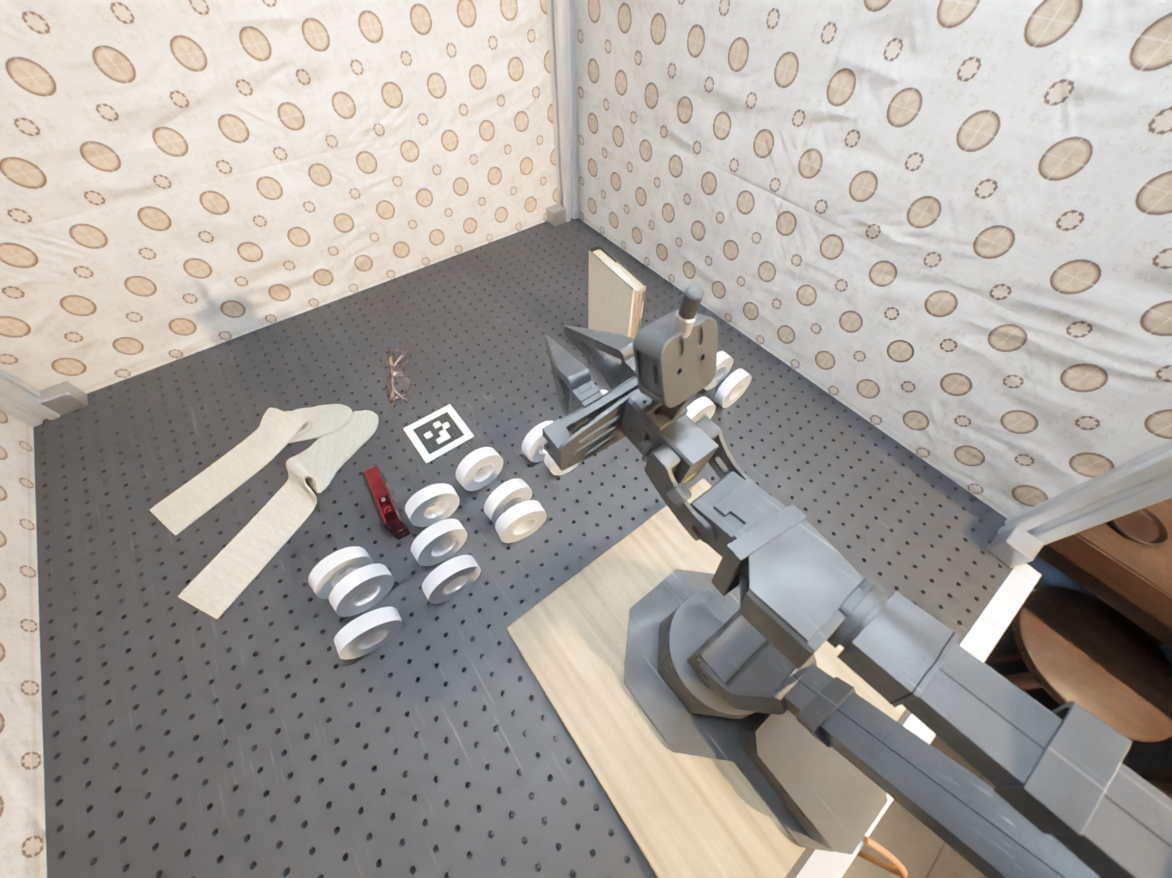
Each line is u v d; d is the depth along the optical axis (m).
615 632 0.520
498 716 0.482
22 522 0.590
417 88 0.749
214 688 0.494
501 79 0.821
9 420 0.669
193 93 0.596
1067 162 0.414
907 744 0.284
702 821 0.421
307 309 0.883
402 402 0.746
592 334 0.360
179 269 0.714
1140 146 0.377
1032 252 0.466
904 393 0.660
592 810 0.437
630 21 0.708
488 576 0.573
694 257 0.862
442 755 0.461
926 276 0.557
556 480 0.660
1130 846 0.164
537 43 0.818
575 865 0.413
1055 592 0.939
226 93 0.615
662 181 0.828
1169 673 0.850
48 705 0.483
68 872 0.406
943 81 0.453
